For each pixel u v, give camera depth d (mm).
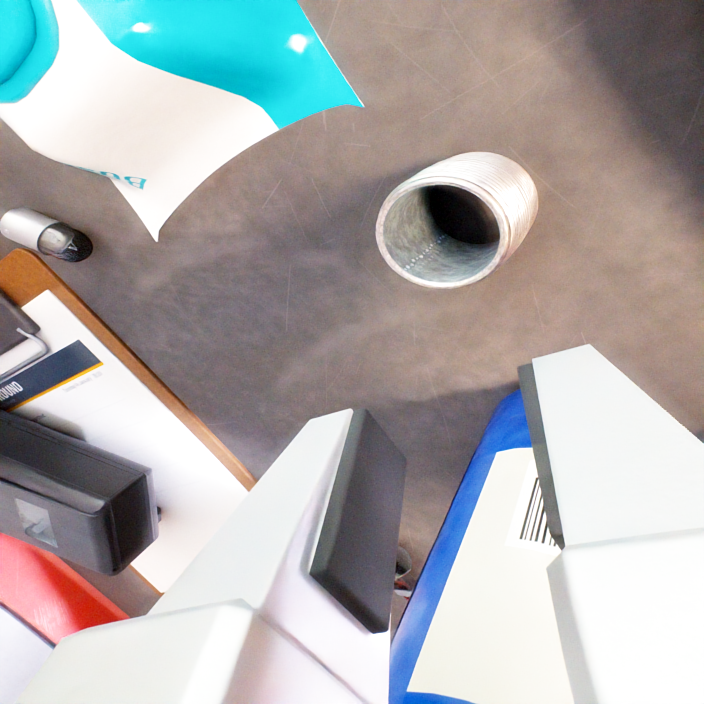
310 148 172
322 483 60
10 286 260
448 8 140
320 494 59
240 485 283
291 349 222
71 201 220
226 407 257
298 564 51
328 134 167
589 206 152
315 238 189
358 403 225
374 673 55
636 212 149
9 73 147
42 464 276
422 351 199
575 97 140
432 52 146
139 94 151
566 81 139
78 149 167
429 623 113
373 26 148
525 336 180
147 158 183
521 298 174
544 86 141
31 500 271
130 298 239
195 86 154
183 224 206
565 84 139
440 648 105
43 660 3016
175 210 204
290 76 159
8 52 142
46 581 414
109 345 259
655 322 163
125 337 255
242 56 148
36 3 135
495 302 177
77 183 214
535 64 139
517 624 105
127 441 297
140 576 385
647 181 144
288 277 202
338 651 52
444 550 133
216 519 308
